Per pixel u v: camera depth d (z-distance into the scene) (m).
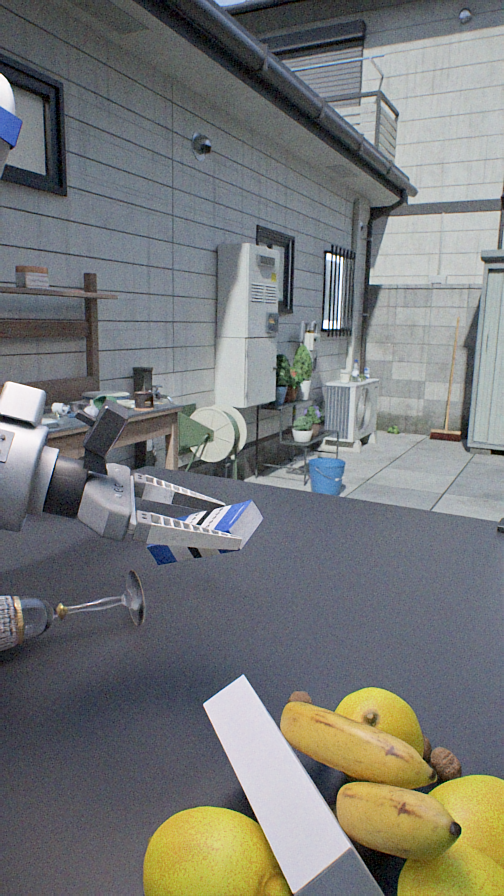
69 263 2.938
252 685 0.655
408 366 6.963
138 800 0.495
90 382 3.047
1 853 0.444
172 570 0.950
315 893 0.336
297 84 3.896
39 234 2.758
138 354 3.481
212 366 4.216
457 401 6.793
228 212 4.183
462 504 4.327
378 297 6.982
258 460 5.039
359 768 0.424
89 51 2.904
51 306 2.867
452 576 0.951
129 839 0.458
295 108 4.163
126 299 3.338
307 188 5.302
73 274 2.969
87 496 0.534
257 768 0.413
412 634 0.771
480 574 0.962
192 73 3.411
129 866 0.435
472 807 0.406
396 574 0.954
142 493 0.635
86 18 2.811
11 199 2.604
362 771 0.423
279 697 0.635
